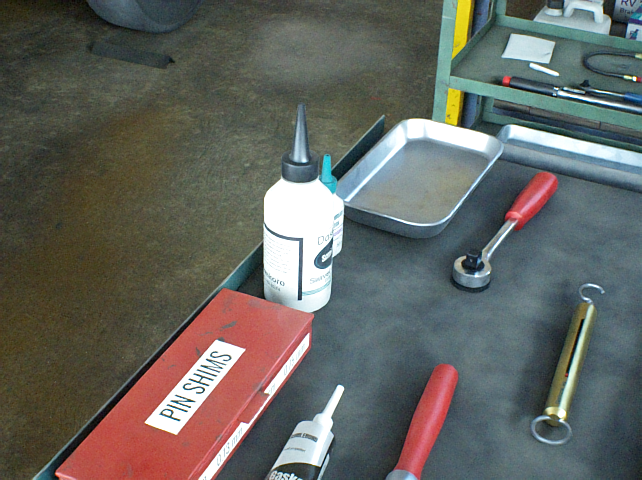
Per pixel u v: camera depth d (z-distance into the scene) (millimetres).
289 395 955
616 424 935
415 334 1034
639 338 1039
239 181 2982
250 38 3848
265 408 934
